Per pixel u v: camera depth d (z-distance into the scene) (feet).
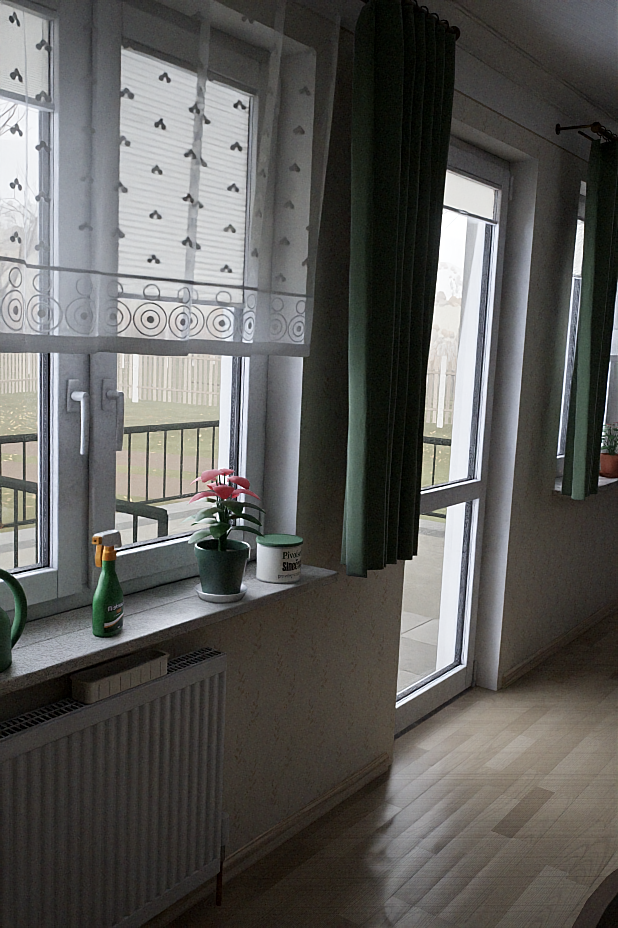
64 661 5.789
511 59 10.619
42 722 5.855
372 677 9.959
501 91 10.744
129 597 7.231
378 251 7.777
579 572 15.366
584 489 12.449
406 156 7.763
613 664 14.286
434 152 8.215
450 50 8.190
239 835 8.294
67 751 6.052
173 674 6.811
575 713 12.293
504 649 13.024
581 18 9.450
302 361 8.187
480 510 12.521
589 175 12.153
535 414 12.874
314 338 8.284
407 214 7.988
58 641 6.145
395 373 8.063
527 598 13.520
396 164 7.637
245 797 8.297
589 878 8.463
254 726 8.274
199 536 7.076
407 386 8.225
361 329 7.696
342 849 8.762
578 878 8.455
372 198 7.549
